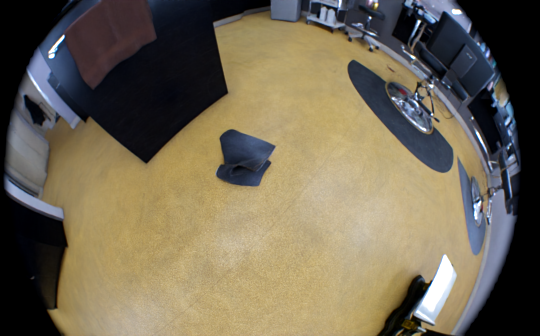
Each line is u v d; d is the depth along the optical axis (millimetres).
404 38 927
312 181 676
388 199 632
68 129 981
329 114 817
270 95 870
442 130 828
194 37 468
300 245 581
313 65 1009
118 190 669
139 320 403
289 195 656
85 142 835
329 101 856
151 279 510
